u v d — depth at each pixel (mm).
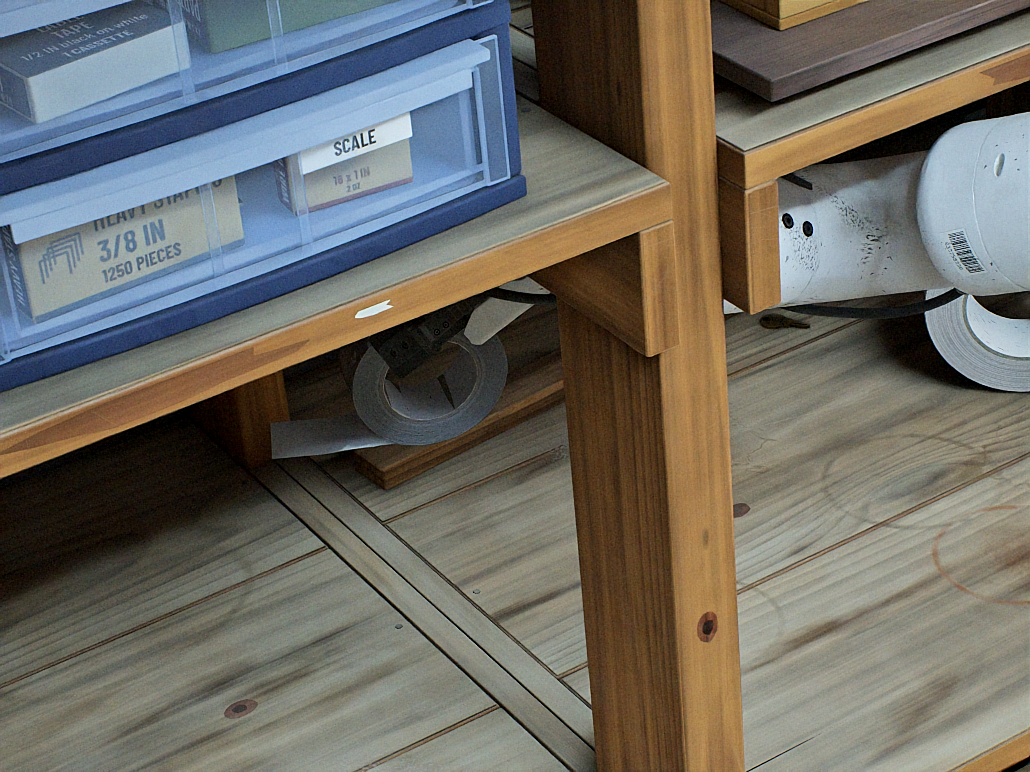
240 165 955
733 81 1112
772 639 1462
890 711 1397
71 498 1656
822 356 1730
